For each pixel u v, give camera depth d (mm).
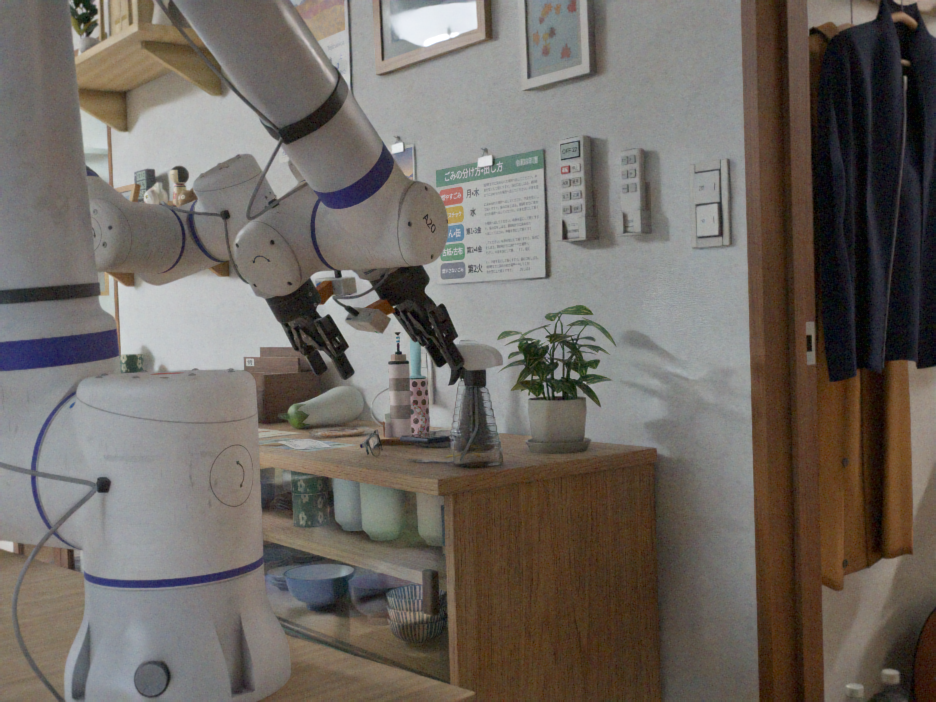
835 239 2078
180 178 2905
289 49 1159
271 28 1138
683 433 1729
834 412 2279
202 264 1688
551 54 1902
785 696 1627
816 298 2241
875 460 2421
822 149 2080
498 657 1568
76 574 1521
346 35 2405
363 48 2366
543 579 1618
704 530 1706
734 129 1627
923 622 2617
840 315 2093
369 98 2357
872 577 2489
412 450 1825
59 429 1016
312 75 1187
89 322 1079
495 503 1564
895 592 2545
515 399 2035
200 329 3045
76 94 1100
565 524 1644
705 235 1665
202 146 2983
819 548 1675
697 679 1730
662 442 1764
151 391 955
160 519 959
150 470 957
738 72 1617
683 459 1732
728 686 1684
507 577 1577
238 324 2870
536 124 1957
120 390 958
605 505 1694
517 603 1589
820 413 2223
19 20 1038
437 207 1363
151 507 958
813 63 2192
